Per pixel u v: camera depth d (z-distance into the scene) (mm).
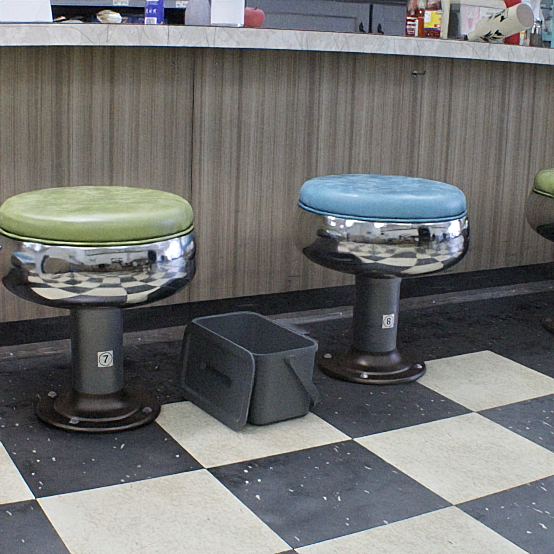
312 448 1702
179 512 1442
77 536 1348
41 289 1588
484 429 1807
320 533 1394
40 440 1678
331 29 4016
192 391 1905
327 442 1731
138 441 1700
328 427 1801
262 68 2276
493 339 2390
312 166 2409
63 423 1733
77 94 2062
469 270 2758
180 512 1442
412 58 2488
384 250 1889
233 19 2201
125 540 1346
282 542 1364
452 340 2372
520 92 2707
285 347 1921
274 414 1797
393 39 2288
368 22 4099
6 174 2023
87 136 2097
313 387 1814
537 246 2881
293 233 2043
